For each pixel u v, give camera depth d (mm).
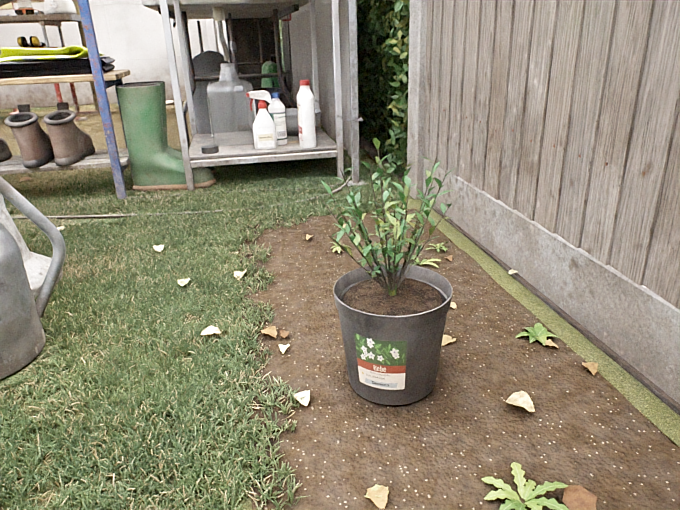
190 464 729
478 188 1418
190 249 1472
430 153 1757
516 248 1263
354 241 758
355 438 786
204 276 1307
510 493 665
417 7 1659
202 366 941
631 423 795
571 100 991
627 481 695
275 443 779
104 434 787
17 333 950
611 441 764
